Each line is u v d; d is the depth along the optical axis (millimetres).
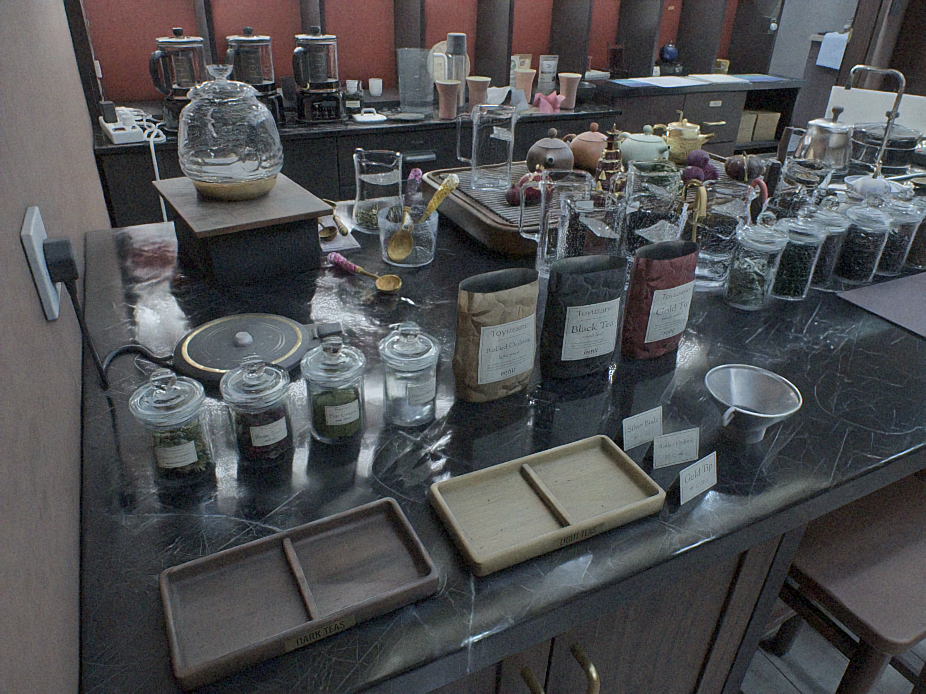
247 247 945
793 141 5845
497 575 519
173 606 472
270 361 752
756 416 631
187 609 475
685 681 801
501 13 2583
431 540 548
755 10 3235
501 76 2678
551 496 576
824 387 772
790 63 6330
